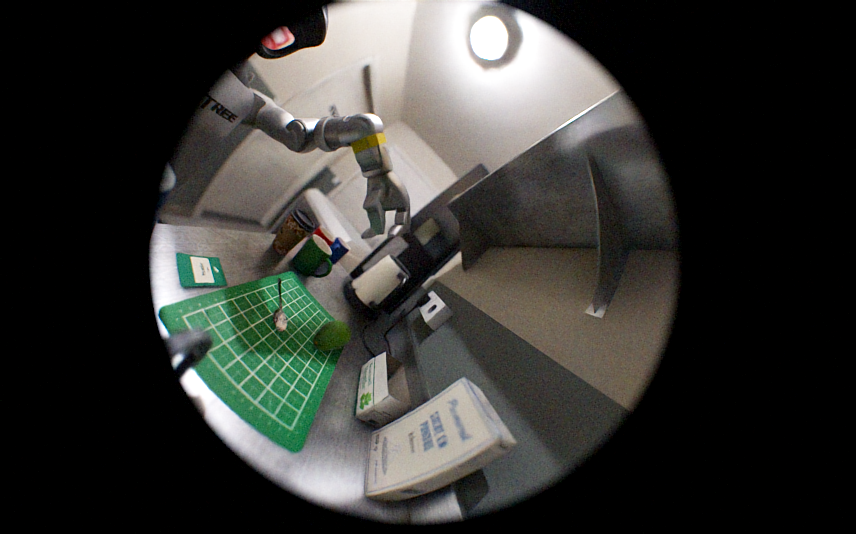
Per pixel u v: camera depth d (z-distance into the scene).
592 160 0.136
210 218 0.775
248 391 0.088
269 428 0.076
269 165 1.093
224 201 0.884
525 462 0.080
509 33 0.357
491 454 0.082
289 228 0.316
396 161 1.954
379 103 1.333
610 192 0.143
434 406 0.159
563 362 0.150
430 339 0.452
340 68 0.697
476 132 1.229
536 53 0.371
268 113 0.174
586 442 0.057
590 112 0.099
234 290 0.153
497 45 0.438
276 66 0.401
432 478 0.076
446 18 0.436
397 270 0.563
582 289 0.204
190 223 0.559
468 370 0.270
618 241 0.159
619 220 0.150
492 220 0.522
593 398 0.085
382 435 0.151
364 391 0.217
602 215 0.143
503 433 0.092
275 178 1.292
